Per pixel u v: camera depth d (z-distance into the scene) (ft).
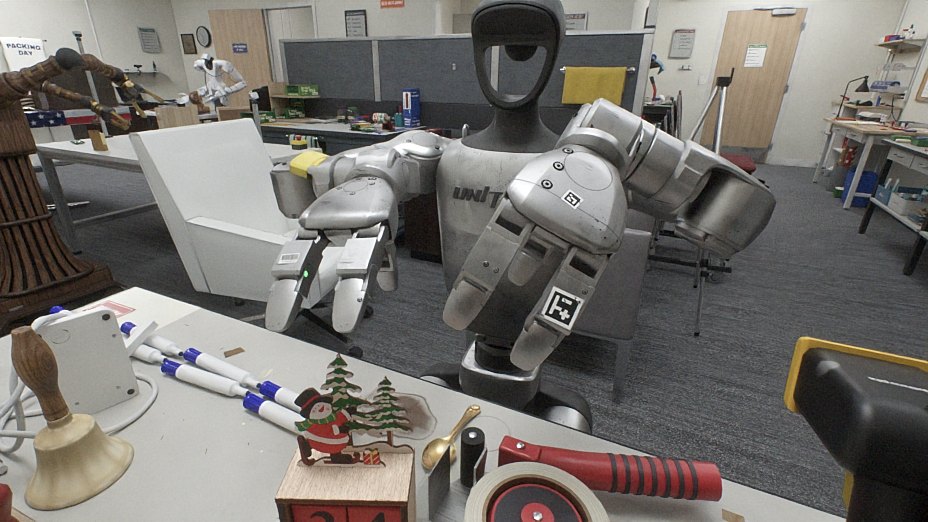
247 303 8.285
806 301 8.554
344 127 10.159
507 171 1.925
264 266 5.608
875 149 17.210
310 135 9.978
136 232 11.843
